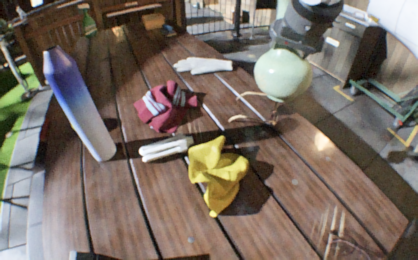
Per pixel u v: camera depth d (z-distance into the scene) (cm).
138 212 36.1
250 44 301.9
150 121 55.7
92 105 36.3
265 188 40.7
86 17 113.6
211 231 34.0
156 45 100.4
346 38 179.1
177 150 45.0
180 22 269.0
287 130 53.5
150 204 37.6
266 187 41.8
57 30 191.4
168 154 45.9
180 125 54.6
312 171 44.4
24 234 84.7
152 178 42.1
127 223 34.2
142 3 226.6
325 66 220.9
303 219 35.2
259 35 340.4
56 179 39.9
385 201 35.9
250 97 64.5
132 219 35.0
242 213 36.6
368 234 31.3
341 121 169.1
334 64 207.6
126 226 33.8
